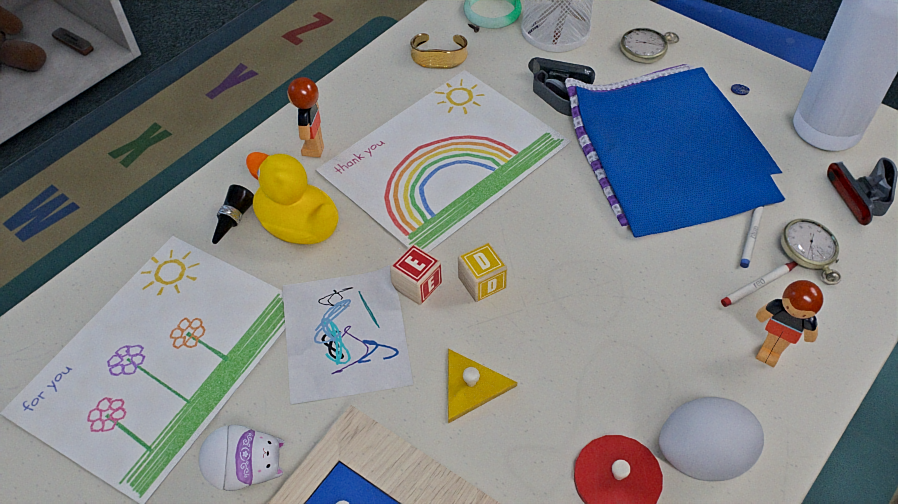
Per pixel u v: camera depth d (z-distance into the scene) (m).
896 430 1.222
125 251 0.794
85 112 1.674
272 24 1.821
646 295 0.752
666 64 0.939
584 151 0.850
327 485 0.637
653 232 0.791
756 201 0.804
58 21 1.760
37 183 1.552
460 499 0.630
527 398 0.692
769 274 0.753
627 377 0.702
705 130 0.856
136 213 1.503
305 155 0.863
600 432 0.673
